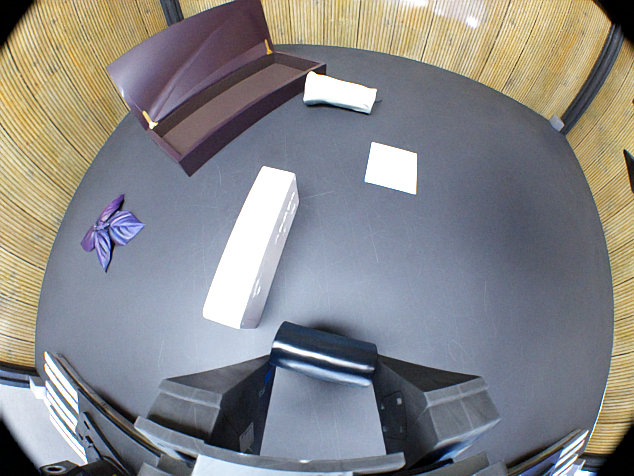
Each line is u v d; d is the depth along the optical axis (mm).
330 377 113
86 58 196
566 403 131
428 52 429
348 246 254
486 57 367
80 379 157
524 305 216
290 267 245
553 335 191
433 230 262
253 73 402
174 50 251
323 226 264
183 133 324
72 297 216
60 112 199
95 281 231
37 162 179
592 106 230
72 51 146
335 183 288
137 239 258
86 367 174
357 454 160
